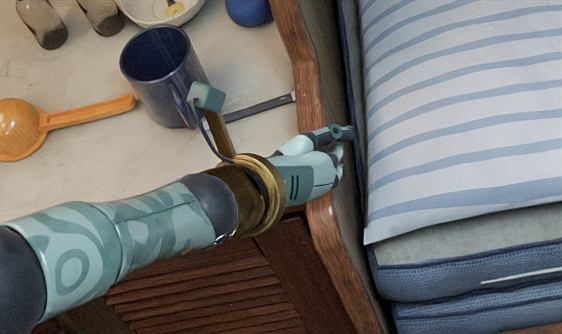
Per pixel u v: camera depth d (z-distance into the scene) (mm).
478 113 1019
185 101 1083
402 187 1035
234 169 773
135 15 1212
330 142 878
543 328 1151
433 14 1097
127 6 1210
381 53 1121
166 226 653
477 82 1033
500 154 1007
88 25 1247
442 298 1130
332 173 854
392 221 1039
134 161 1110
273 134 1080
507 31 1051
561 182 1001
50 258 559
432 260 1076
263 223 787
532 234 1056
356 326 1095
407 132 1046
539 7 1055
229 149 788
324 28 1206
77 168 1127
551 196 1012
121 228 604
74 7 1271
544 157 999
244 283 1209
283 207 791
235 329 1314
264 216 786
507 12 1062
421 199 1028
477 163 1012
